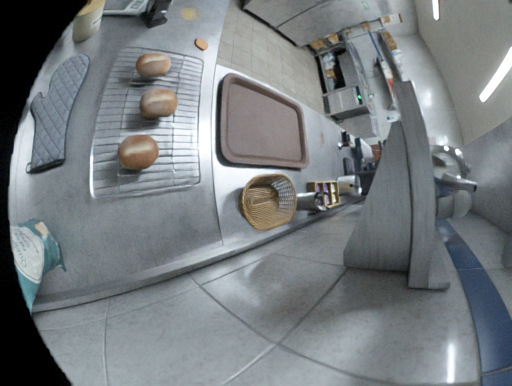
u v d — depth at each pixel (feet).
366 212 0.842
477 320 0.251
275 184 1.996
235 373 0.296
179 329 0.443
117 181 0.703
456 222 1.286
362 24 6.043
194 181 1.246
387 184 0.759
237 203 1.609
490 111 2.840
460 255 0.704
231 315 0.590
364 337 0.414
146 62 0.587
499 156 0.705
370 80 9.441
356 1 3.661
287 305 0.664
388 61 8.239
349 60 8.143
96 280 0.466
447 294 0.464
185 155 1.170
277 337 0.469
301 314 0.594
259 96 1.839
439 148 0.621
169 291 0.720
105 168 0.611
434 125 7.634
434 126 7.649
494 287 0.324
